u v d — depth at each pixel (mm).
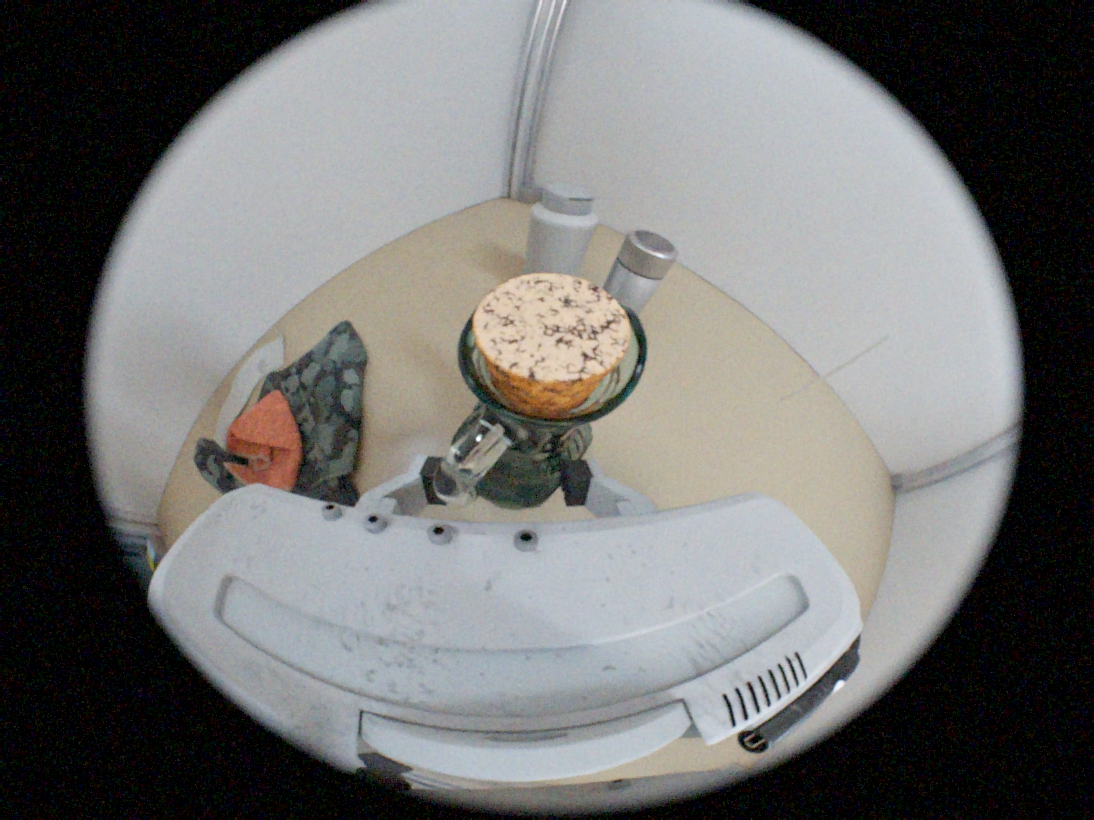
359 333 243
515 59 136
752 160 184
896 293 149
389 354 239
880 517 238
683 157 242
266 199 108
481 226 367
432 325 262
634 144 260
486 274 310
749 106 109
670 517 67
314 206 172
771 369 330
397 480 83
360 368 208
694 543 56
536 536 56
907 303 138
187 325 92
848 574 178
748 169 200
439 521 60
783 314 345
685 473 232
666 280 371
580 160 329
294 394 189
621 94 183
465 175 327
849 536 214
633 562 51
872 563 183
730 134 168
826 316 283
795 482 247
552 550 55
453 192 342
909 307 137
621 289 228
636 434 243
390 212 280
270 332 221
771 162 168
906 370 191
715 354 314
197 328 109
